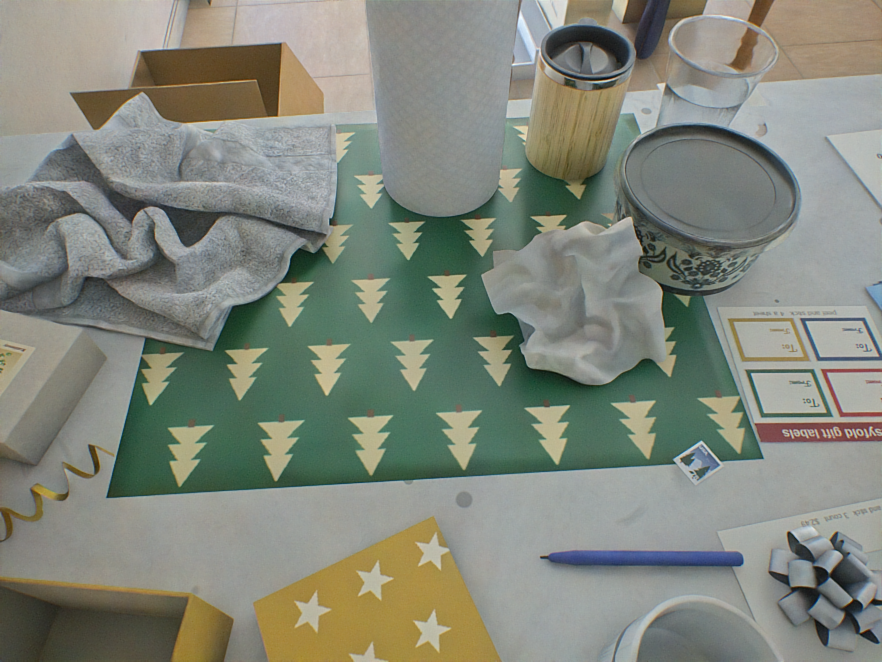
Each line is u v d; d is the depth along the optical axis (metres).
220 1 2.232
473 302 0.562
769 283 0.575
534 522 0.450
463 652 0.374
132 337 0.540
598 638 0.408
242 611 0.417
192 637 0.347
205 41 2.089
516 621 0.413
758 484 0.467
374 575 0.399
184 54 1.570
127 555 0.437
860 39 2.102
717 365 0.525
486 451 0.481
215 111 1.246
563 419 0.497
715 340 0.539
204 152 0.634
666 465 0.475
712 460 0.477
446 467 0.474
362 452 0.480
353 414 0.499
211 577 0.429
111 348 0.534
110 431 0.490
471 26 0.460
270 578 0.428
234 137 0.651
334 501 0.459
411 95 0.511
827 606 0.390
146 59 1.570
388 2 0.456
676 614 0.357
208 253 0.550
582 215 0.624
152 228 0.553
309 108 1.578
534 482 0.467
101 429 0.491
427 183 0.587
